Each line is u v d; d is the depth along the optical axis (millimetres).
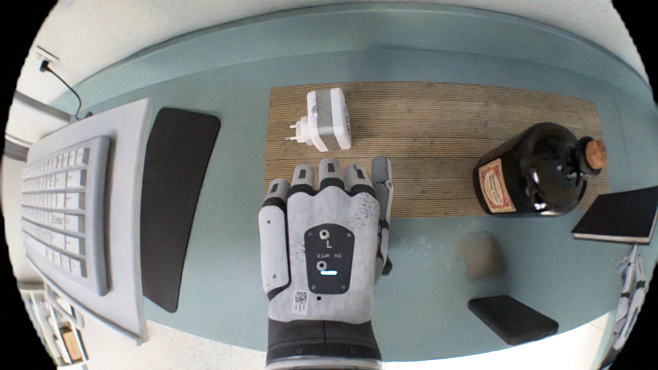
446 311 339
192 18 319
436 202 362
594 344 321
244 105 425
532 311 238
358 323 128
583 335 388
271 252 147
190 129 431
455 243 351
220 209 406
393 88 392
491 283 335
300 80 416
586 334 376
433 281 349
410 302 349
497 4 272
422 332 340
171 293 398
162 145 437
